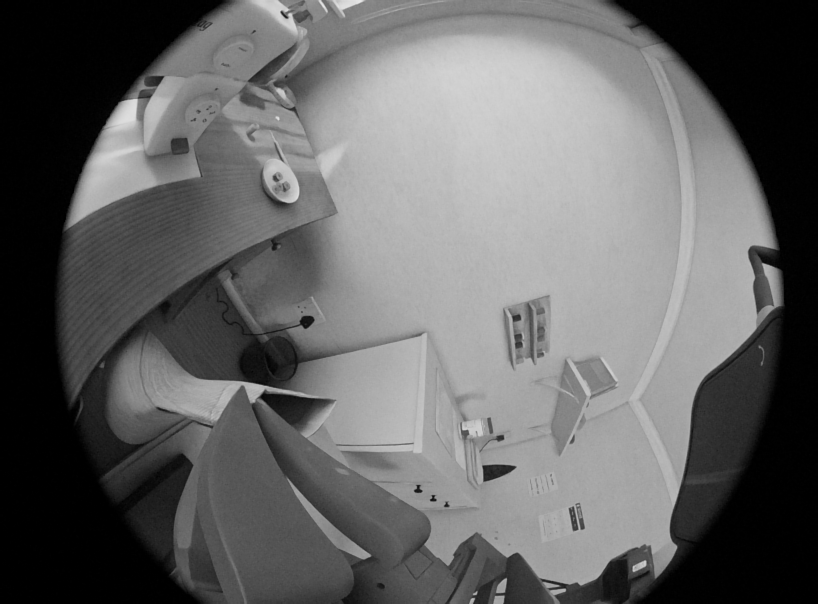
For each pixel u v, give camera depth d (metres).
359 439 0.510
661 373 0.802
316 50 0.263
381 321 0.821
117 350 0.058
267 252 0.684
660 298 0.664
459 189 0.560
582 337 0.814
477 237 0.633
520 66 0.314
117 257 0.054
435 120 0.454
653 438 0.760
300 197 0.392
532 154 0.477
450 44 0.297
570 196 0.526
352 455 0.501
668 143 0.278
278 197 0.300
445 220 0.613
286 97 0.309
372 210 0.606
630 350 0.850
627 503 0.553
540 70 0.307
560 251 0.628
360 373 0.753
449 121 0.453
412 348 0.777
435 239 0.646
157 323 0.402
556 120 0.400
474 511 1.035
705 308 0.410
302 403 0.162
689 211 0.374
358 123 0.460
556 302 0.732
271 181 0.300
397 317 0.807
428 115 0.446
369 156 0.518
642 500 0.489
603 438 1.045
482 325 0.805
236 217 0.227
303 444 0.053
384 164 0.531
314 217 0.437
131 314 0.074
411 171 0.540
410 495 0.775
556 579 0.377
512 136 0.457
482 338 0.838
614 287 0.672
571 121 0.389
